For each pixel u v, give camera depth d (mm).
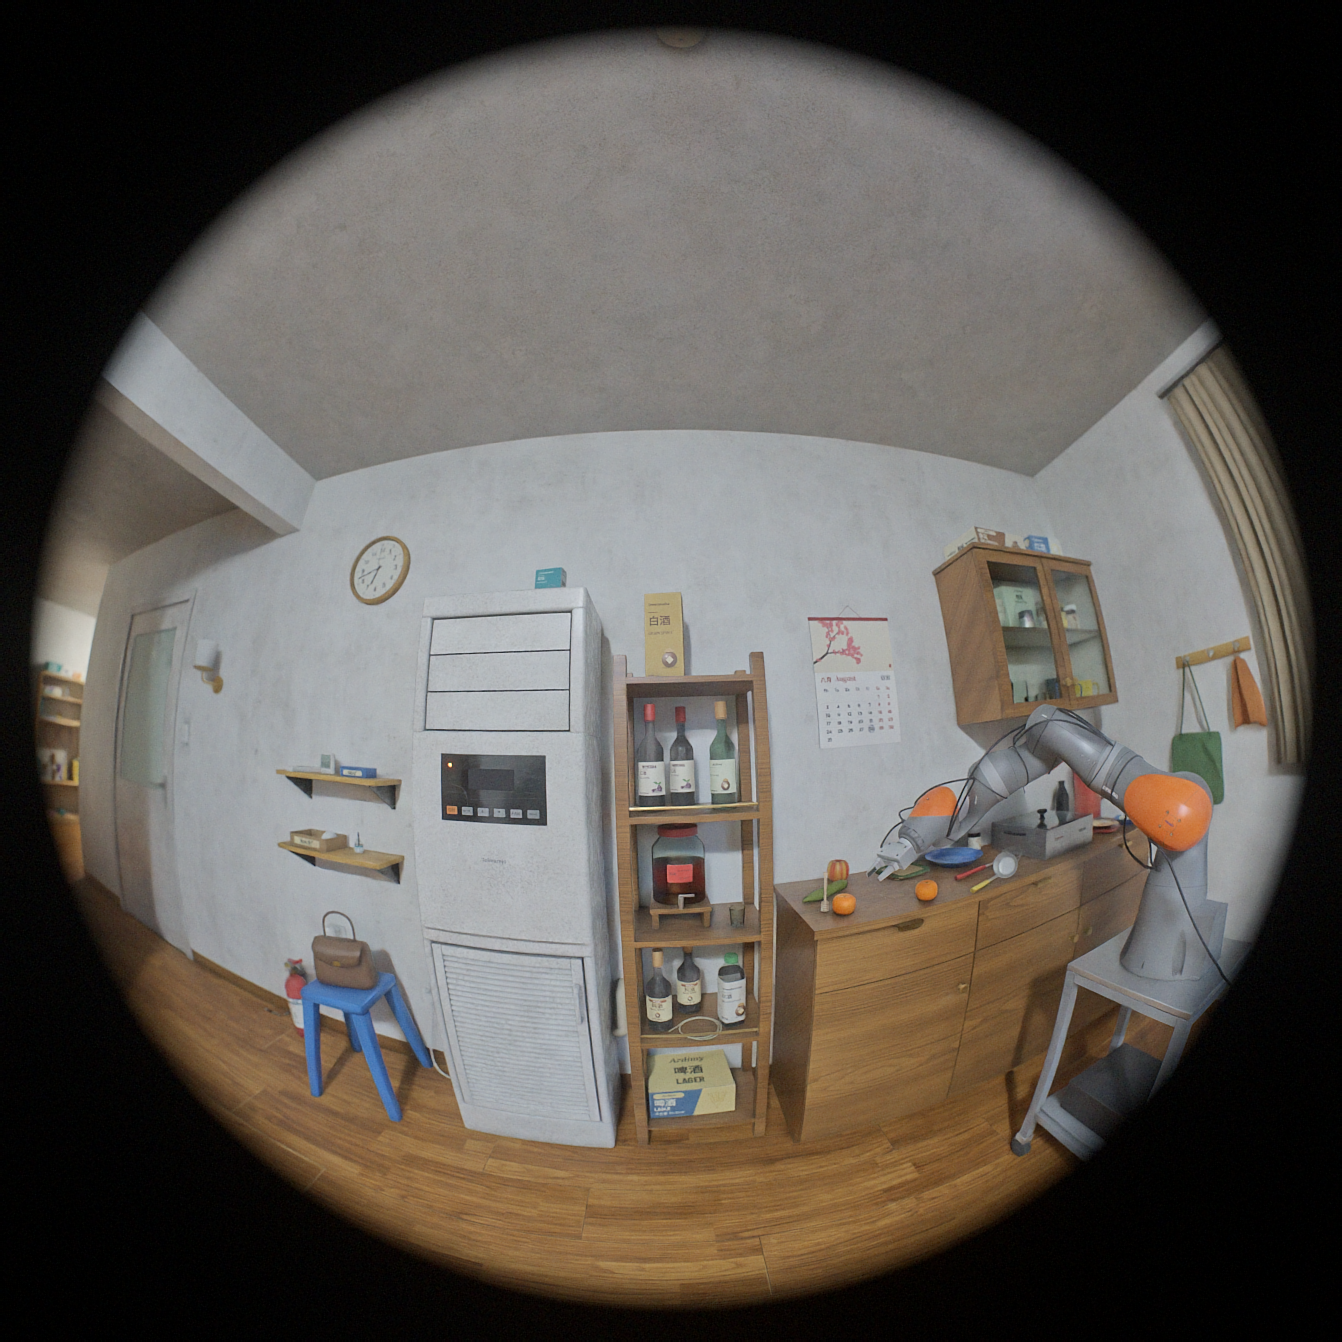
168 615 1410
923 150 415
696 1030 955
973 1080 740
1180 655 924
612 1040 1033
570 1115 801
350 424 1283
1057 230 471
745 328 1104
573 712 1051
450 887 947
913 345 1077
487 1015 872
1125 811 578
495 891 951
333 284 684
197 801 1219
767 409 1487
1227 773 668
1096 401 1042
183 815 1195
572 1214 498
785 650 1433
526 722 1053
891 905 931
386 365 1061
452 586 1455
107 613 1396
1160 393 720
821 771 1352
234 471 1035
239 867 1178
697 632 1438
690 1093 888
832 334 1094
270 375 896
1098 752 681
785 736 1374
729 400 1445
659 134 480
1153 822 483
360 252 622
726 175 591
